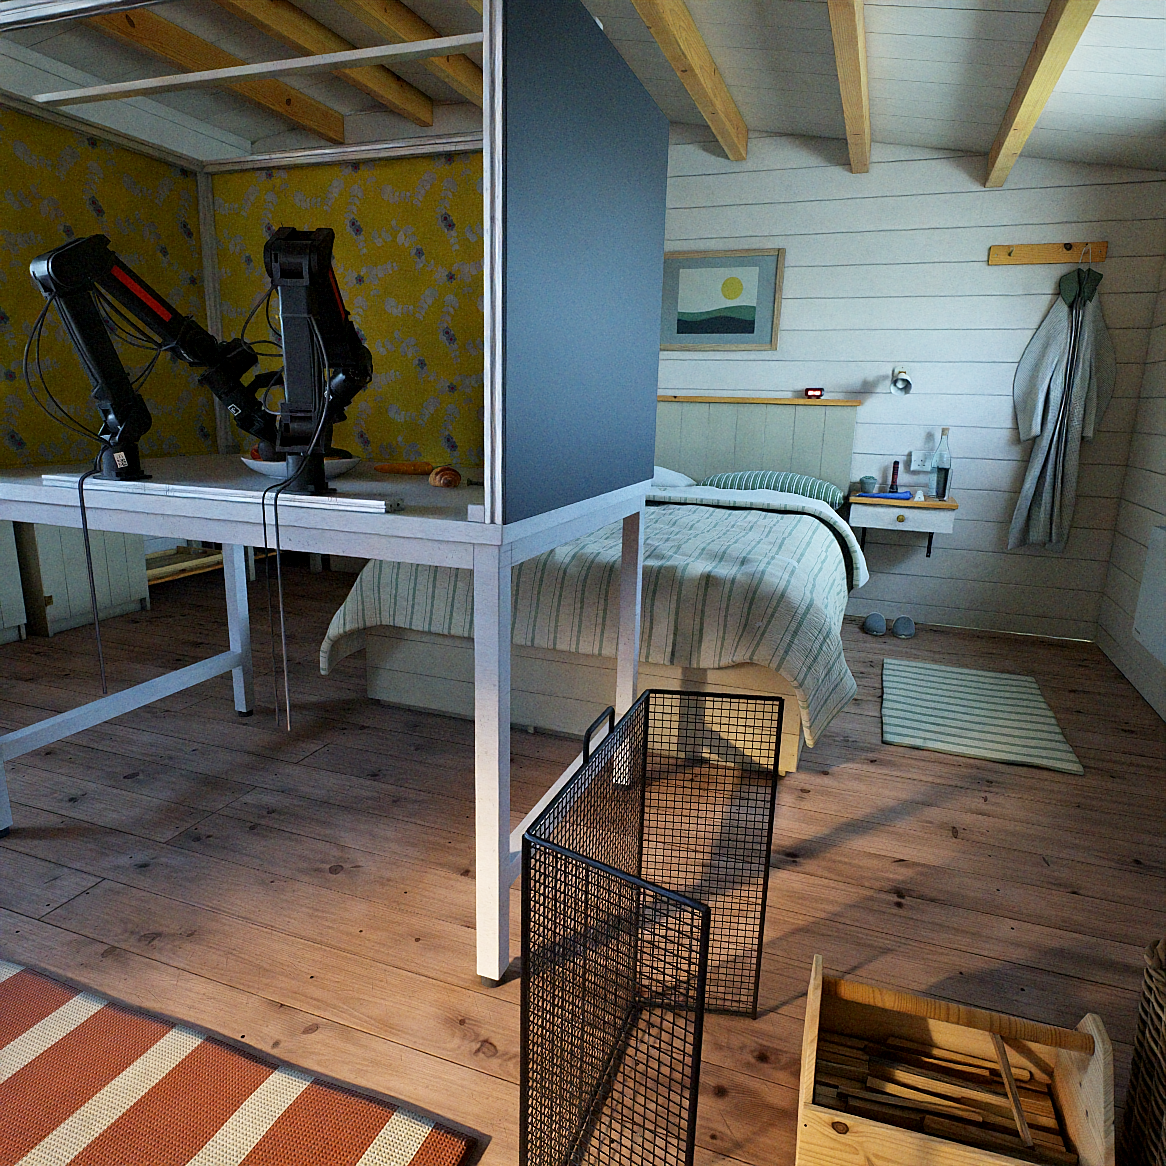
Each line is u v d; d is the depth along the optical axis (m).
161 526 1.452
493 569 1.236
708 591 2.192
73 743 2.341
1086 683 3.081
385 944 1.520
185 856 1.790
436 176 2.011
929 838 1.943
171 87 1.673
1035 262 3.400
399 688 2.614
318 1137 1.114
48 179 1.841
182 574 3.974
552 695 2.422
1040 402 3.396
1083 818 2.058
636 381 1.761
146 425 1.493
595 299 1.464
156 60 3.621
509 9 1.049
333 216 2.133
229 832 1.890
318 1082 1.202
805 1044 1.153
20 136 1.773
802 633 2.084
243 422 1.666
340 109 4.319
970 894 1.724
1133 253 3.291
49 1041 1.266
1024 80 2.470
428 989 1.408
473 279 2.035
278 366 2.293
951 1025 1.192
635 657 2.059
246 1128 1.126
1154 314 3.302
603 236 1.470
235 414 1.646
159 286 2.148
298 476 1.328
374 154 2.025
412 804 2.042
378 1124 1.136
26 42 3.371
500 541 1.210
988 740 2.513
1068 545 3.596
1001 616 3.754
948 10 2.268
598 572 2.310
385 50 1.483
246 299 2.283
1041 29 2.223
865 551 3.907
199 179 2.221
